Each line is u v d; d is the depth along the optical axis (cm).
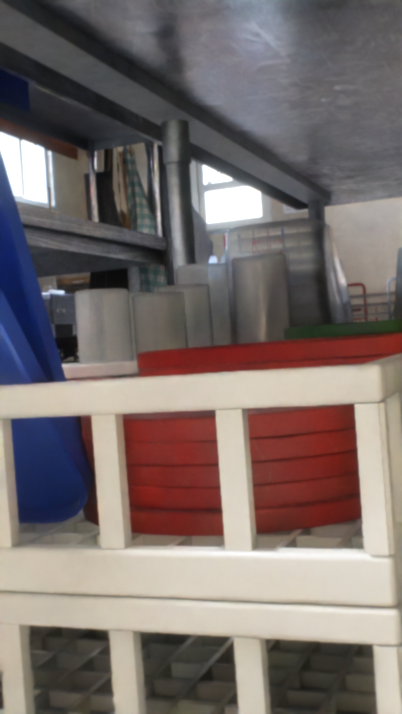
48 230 250.5
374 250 747.9
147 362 67.1
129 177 336.2
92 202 334.5
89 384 39.4
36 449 46.7
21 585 41.0
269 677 51.3
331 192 250.3
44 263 330.9
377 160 208.0
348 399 35.2
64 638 59.6
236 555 37.2
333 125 169.9
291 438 43.8
